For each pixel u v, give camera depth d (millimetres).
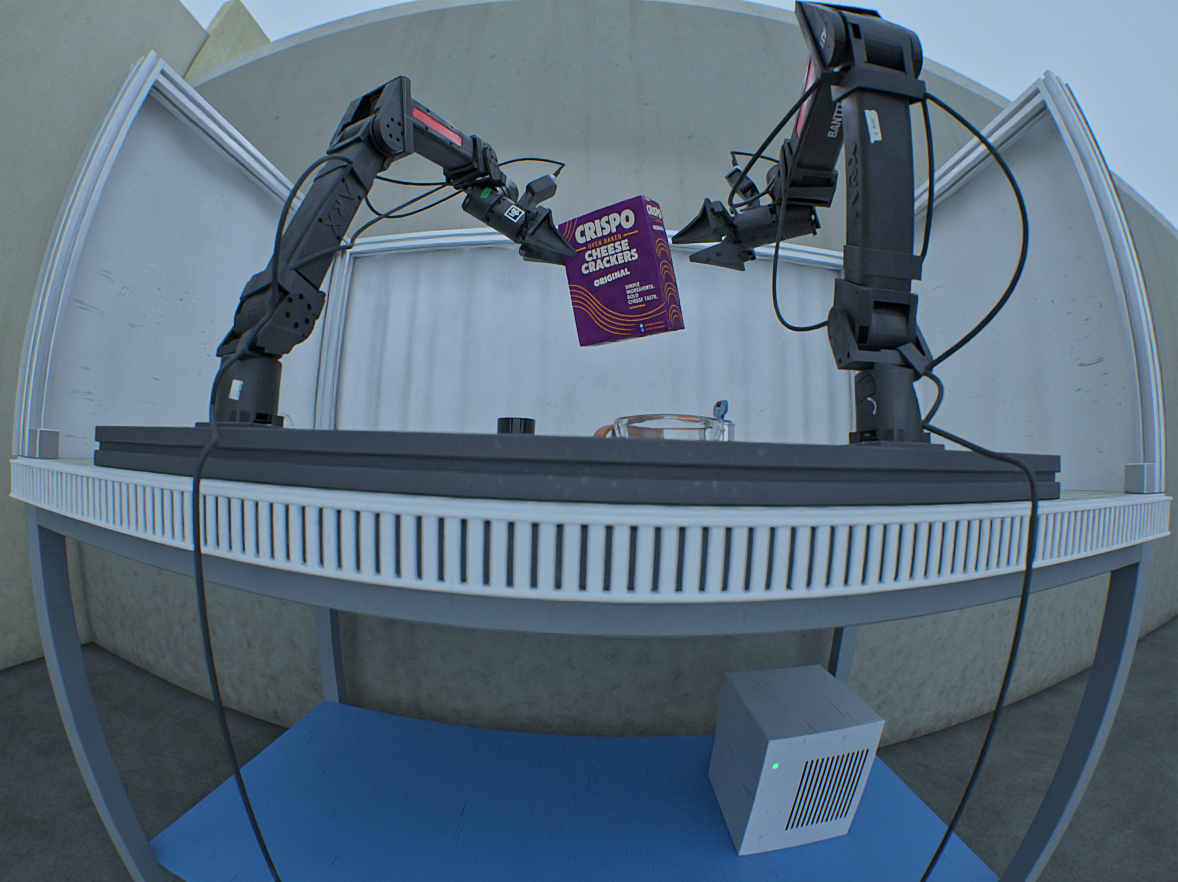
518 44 1279
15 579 868
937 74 1225
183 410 672
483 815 713
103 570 1255
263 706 1208
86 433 440
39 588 301
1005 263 561
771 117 1234
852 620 270
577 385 1161
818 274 1150
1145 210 1142
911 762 997
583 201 1238
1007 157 473
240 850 446
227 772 872
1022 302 537
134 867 281
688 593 237
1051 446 479
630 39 1265
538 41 1277
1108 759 527
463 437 287
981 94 1214
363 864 515
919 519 231
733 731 754
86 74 770
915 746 1077
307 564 246
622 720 1172
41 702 697
